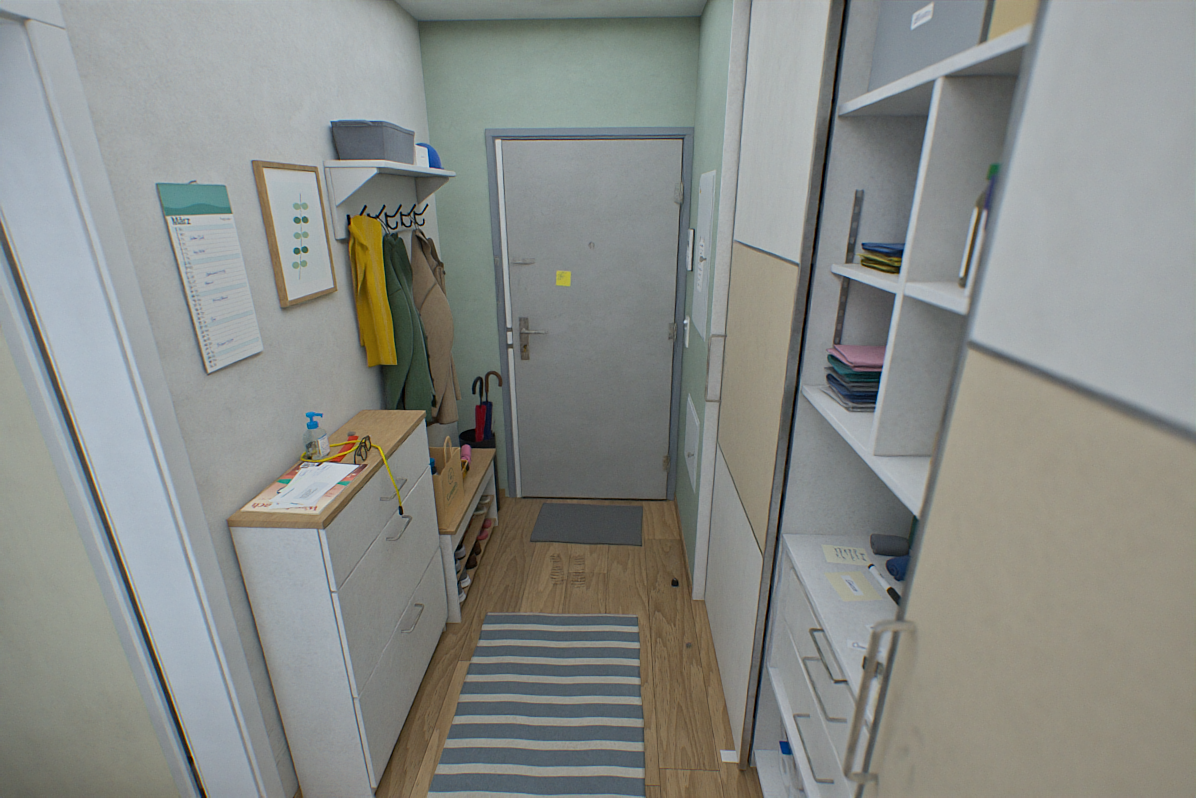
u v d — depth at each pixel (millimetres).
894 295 1258
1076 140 436
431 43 2597
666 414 3175
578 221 2830
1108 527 403
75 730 1408
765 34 1558
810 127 1174
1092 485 417
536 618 2421
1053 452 455
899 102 979
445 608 2297
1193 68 347
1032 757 474
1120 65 398
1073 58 440
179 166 1197
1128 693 386
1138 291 382
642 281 2921
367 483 1571
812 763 1305
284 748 1603
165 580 1249
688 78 2602
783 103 1375
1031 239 483
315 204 1703
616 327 3012
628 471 3311
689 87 2614
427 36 2587
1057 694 448
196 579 1254
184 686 1360
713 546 2305
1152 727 368
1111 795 398
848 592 1262
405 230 2452
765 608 1548
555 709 1989
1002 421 516
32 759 1449
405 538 1856
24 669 1341
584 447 3269
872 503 1443
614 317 2993
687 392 2822
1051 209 461
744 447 1757
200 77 1254
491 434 3198
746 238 1765
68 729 1408
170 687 1360
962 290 783
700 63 2491
